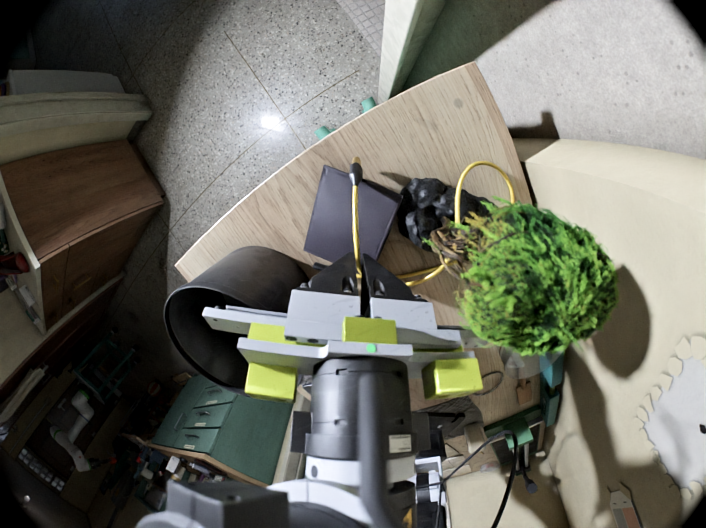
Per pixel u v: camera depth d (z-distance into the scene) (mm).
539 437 524
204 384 1539
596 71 93
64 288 633
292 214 242
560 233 85
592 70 96
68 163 510
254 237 257
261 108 882
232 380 248
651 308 88
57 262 472
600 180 106
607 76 86
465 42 233
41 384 845
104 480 1575
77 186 556
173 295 183
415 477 341
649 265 84
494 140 191
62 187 483
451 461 564
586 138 153
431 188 199
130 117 733
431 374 125
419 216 201
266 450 1159
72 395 1900
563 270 77
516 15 123
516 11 118
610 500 121
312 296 141
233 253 242
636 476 85
